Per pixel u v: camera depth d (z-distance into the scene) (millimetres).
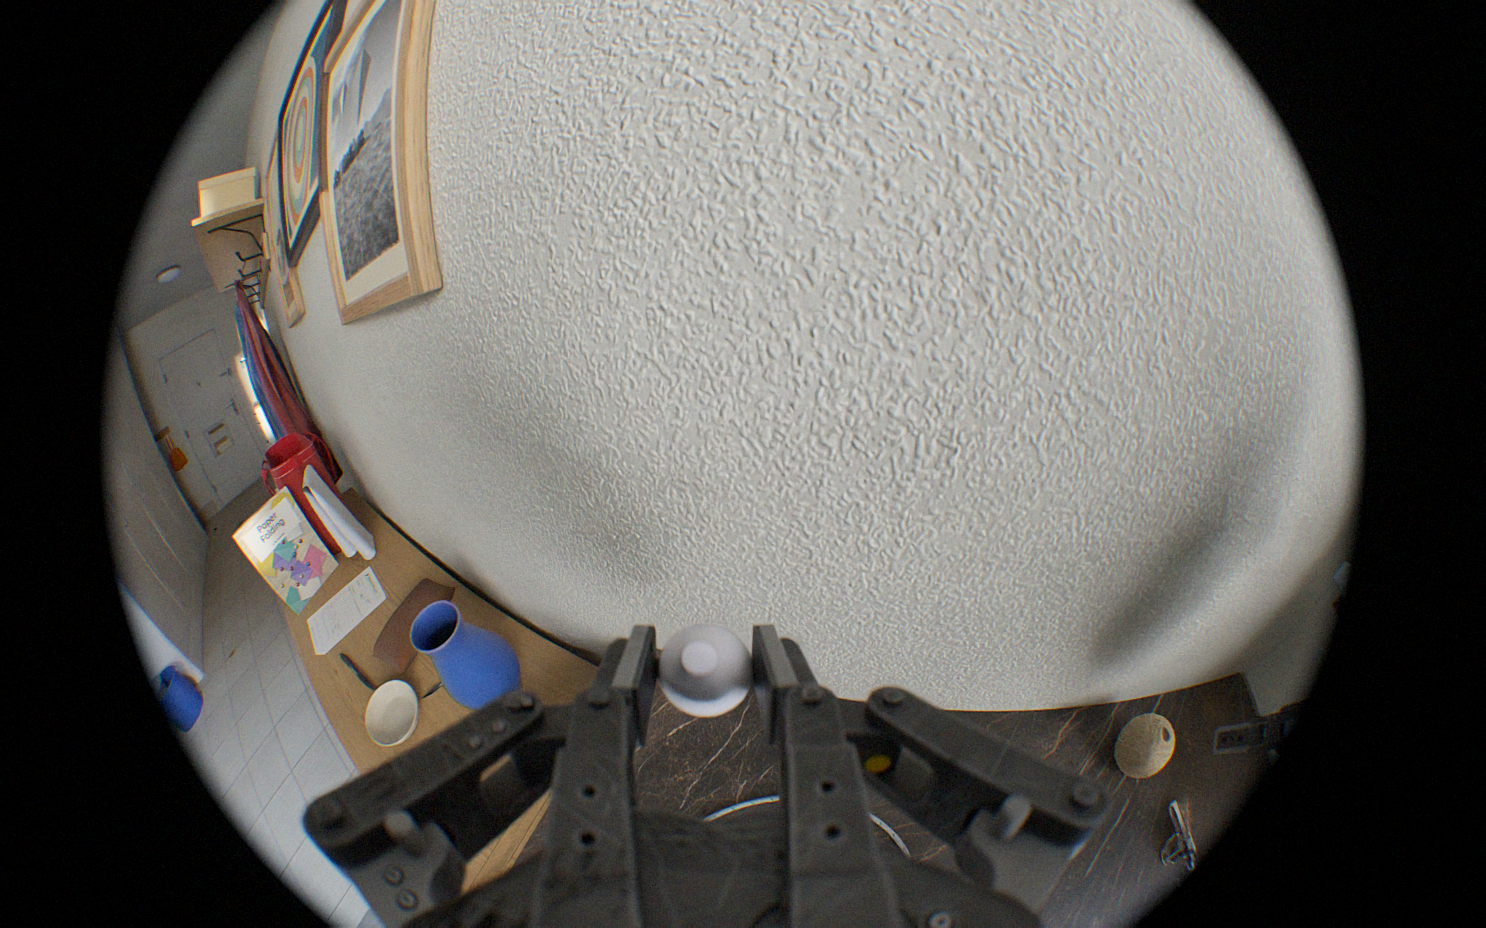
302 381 621
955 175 83
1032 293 91
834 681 255
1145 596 118
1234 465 65
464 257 162
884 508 155
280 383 538
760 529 187
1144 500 100
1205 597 94
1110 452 101
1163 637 122
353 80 93
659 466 188
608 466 202
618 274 140
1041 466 118
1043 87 52
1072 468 112
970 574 157
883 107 79
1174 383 75
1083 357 92
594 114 104
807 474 160
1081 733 164
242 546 230
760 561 200
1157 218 53
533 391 194
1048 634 159
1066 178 66
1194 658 113
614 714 59
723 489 181
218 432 1303
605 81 95
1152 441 89
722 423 161
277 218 257
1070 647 158
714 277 129
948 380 118
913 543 159
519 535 304
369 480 571
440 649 247
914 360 119
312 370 473
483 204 140
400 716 264
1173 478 89
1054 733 178
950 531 149
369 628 372
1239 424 58
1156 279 64
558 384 184
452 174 135
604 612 322
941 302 106
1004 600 158
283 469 364
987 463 127
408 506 471
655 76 91
